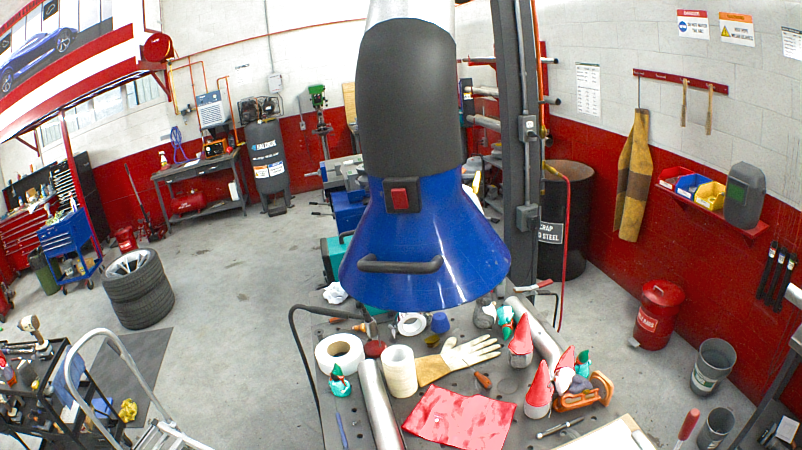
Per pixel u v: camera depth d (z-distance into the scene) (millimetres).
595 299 2686
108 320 2959
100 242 4560
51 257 3218
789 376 1085
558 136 3251
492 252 611
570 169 3074
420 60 501
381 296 573
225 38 4554
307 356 2506
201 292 3375
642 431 779
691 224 1939
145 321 2823
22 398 1202
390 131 526
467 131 5343
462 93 4504
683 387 1730
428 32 514
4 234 3624
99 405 1887
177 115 4765
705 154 1718
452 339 1258
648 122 2137
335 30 4941
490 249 610
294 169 5573
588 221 2818
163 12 4082
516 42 1477
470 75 4772
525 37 1476
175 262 4033
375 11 547
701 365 1597
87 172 4360
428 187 561
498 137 4447
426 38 510
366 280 592
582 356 978
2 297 2823
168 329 2827
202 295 3323
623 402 1783
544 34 2992
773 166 1231
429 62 505
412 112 512
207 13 4318
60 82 3052
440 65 516
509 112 1593
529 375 1069
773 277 1281
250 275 3604
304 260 3782
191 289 3439
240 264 3836
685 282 2049
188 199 4856
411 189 541
